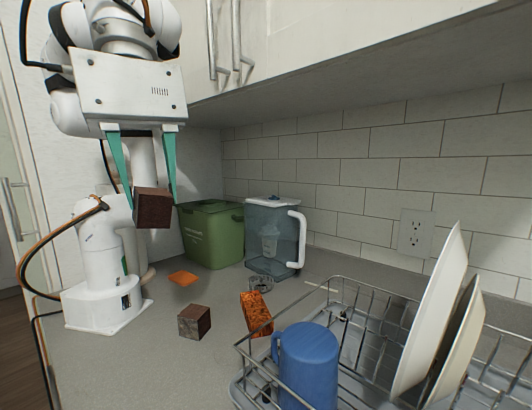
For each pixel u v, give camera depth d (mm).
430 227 539
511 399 338
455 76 389
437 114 503
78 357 451
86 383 399
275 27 375
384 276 618
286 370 300
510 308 465
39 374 1491
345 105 582
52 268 671
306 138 726
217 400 366
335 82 408
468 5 223
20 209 899
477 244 493
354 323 486
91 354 457
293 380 293
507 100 434
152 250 865
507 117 437
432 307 247
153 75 328
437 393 271
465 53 306
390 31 266
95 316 508
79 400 371
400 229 583
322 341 310
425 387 307
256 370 409
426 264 562
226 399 367
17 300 2286
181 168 901
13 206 619
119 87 308
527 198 437
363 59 316
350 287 687
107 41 306
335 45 309
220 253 789
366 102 553
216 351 460
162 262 868
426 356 259
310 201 754
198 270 803
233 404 360
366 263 645
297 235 812
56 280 681
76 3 350
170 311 584
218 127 949
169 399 369
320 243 754
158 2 336
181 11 533
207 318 510
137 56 316
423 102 515
